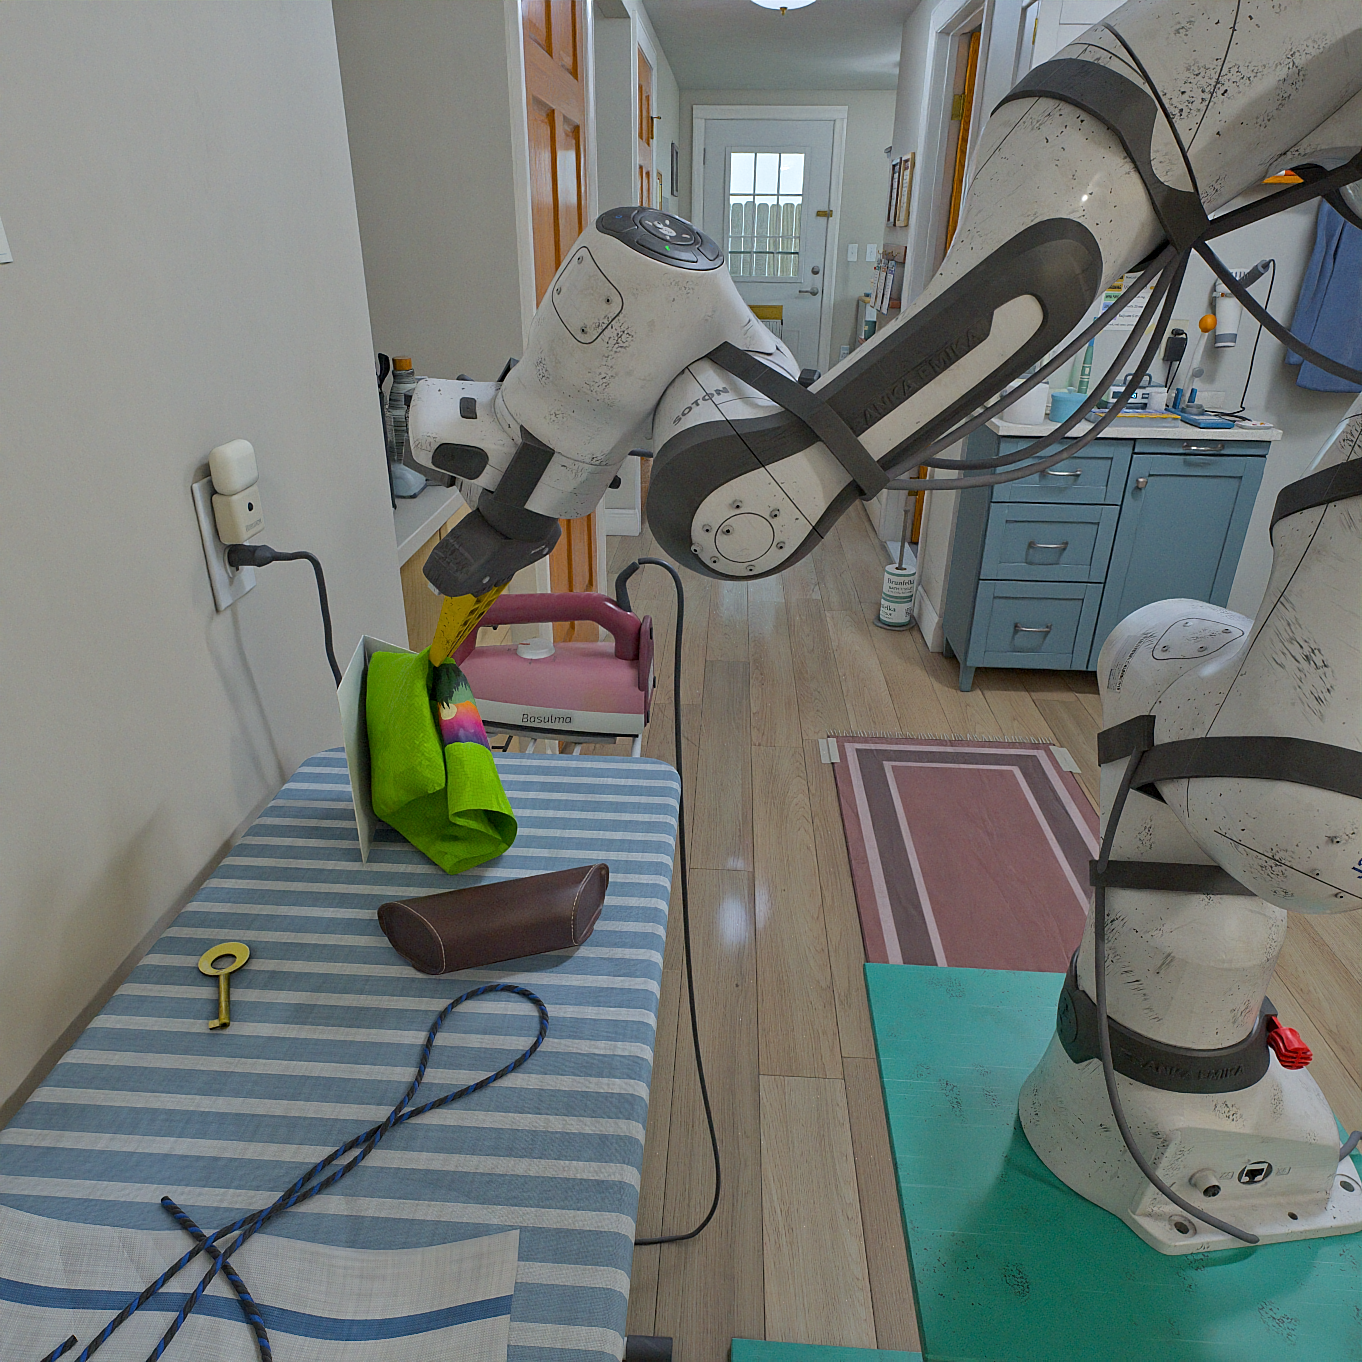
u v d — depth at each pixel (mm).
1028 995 834
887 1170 1530
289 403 981
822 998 1871
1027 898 2148
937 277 471
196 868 835
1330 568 481
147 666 754
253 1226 503
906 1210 650
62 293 645
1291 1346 573
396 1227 509
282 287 957
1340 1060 1742
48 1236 502
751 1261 1393
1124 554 2862
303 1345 455
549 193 2320
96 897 702
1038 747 2777
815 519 516
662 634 3538
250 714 921
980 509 2901
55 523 646
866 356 476
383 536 1261
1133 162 449
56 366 642
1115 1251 625
